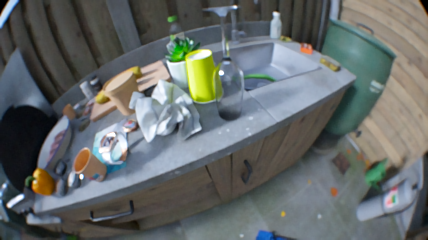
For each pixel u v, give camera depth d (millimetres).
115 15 382
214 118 302
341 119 709
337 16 630
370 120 786
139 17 483
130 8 415
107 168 241
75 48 379
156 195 350
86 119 389
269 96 330
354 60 433
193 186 400
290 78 378
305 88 340
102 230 512
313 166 1036
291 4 674
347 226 580
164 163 244
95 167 202
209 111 318
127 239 774
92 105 450
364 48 341
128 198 304
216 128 283
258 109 305
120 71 556
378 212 365
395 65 322
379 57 287
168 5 500
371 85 414
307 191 909
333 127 804
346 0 449
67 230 380
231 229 832
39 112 316
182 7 516
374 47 282
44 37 198
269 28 699
